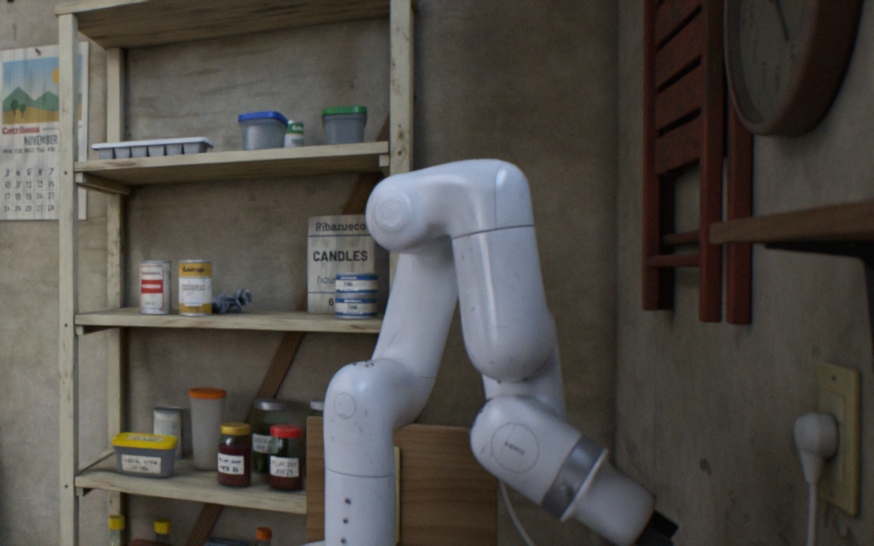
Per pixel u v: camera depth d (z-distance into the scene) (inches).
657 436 55.28
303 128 78.62
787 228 24.21
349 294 66.32
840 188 30.79
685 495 49.22
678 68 46.24
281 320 65.99
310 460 46.75
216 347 82.58
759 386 38.27
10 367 92.90
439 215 34.15
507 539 71.60
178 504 84.52
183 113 83.75
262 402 75.02
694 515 47.54
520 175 32.64
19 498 92.62
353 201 76.41
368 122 76.08
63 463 74.54
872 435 28.51
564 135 69.36
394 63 62.04
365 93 76.16
